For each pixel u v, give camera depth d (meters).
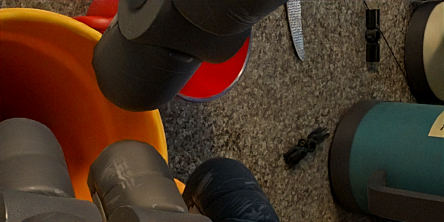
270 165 0.521
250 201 0.163
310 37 0.544
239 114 0.493
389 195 0.472
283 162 0.532
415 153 0.504
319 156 0.564
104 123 0.303
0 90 0.337
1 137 0.134
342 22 0.573
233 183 0.167
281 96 0.524
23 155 0.129
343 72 0.579
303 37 0.537
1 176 0.125
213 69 0.404
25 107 0.337
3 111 0.350
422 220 0.454
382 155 0.527
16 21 0.237
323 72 0.559
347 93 0.585
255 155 0.509
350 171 0.553
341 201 0.579
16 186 0.123
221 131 0.482
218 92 0.377
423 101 0.682
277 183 0.529
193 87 0.400
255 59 0.501
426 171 0.493
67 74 0.292
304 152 0.532
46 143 0.136
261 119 0.510
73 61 0.285
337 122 0.578
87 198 0.312
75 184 0.319
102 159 0.154
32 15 0.237
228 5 0.132
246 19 0.138
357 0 0.586
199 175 0.172
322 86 0.559
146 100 0.160
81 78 0.292
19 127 0.136
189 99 0.358
